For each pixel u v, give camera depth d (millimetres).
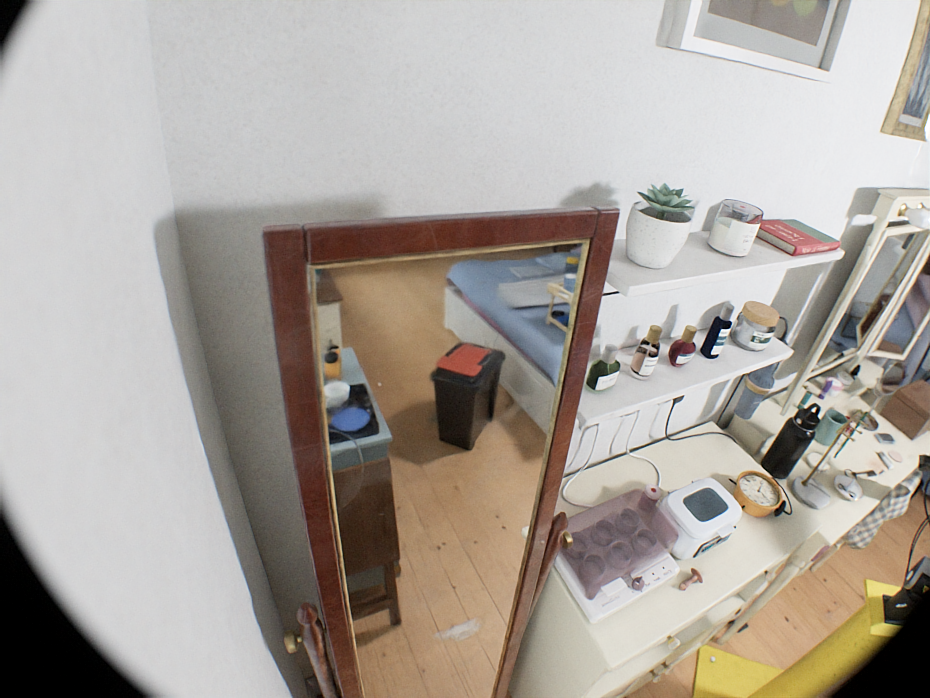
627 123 735
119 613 178
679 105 763
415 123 589
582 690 920
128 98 336
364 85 539
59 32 192
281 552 890
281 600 975
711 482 1080
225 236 554
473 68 585
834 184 1114
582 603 878
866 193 1222
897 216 1171
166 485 317
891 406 1604
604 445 1234
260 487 779
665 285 730
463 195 671
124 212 308
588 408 857
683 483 1202
